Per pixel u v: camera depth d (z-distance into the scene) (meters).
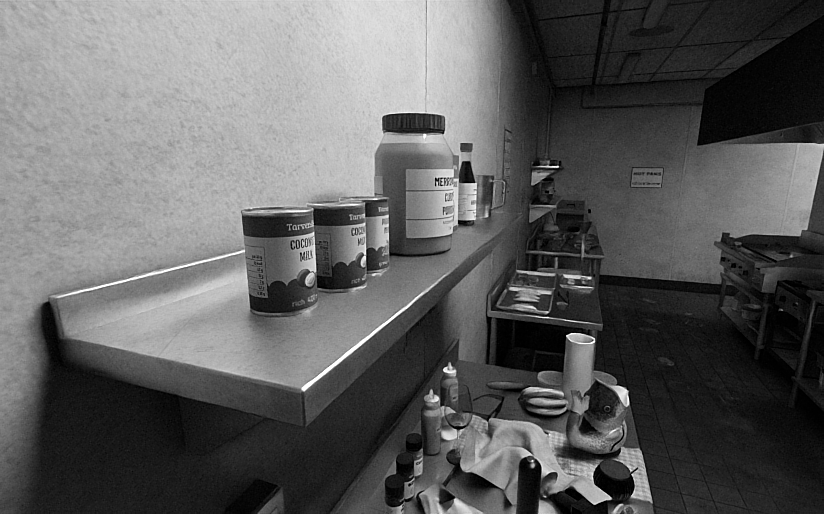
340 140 0.839
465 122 1.727
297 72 0.698
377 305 0.483
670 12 3.162
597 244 4.533
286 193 0.696
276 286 0.437
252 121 0.611
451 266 0.677
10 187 0.356
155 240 0.484
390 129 0.738
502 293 2.770
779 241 4.606
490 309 2.500
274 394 0.308
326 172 0.801
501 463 1.131
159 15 0.467
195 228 0.534
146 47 0.456
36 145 0.371
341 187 0.857
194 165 0.525
